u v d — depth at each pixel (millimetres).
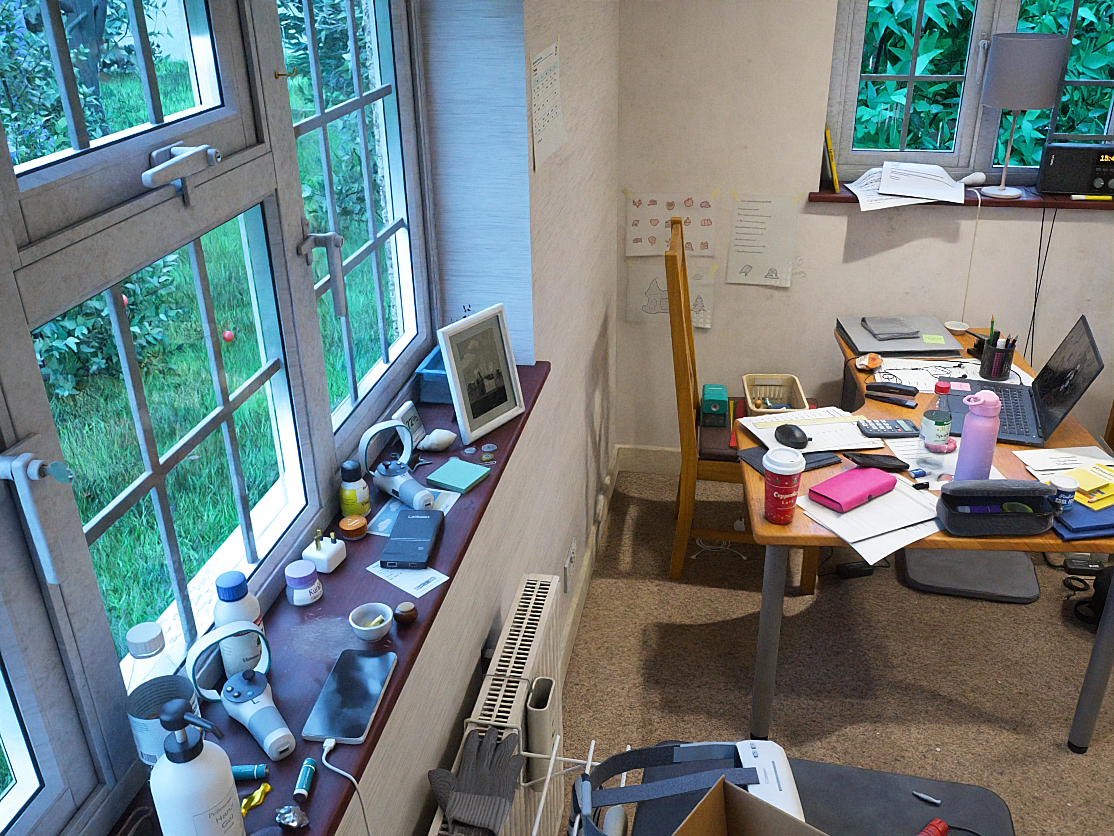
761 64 3024
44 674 919
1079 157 3007
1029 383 2820
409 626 1306
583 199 2581
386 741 1275
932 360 2971
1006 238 3121
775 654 2346
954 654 2758
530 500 2130
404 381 1884
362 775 1193
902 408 2694
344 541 1490
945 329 3111
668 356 3498
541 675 1723
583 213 2596
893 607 2950
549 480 2347
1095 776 2359
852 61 3142
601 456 3310
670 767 1434
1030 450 2468
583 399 2813
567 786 2358
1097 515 2146
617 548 3253
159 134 1058
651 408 3599
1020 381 2809
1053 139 3065
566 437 2557
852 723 2527
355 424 1653
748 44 3006
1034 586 2971
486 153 1895
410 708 1368
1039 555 3178
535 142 1934
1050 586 3030
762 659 2352
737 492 3560
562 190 2271
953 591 2978
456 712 1620
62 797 956
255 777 1069
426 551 1432
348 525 1487
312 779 1074
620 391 3591
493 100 1849
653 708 2587
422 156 1876
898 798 1377
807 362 3417
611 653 2785
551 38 2034
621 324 3476
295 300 1365
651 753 1386
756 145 3131
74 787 974
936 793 1384
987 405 2153
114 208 966
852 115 3214
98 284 941
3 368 825
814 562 2960
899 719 2537
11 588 869
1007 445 2495
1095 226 3059
